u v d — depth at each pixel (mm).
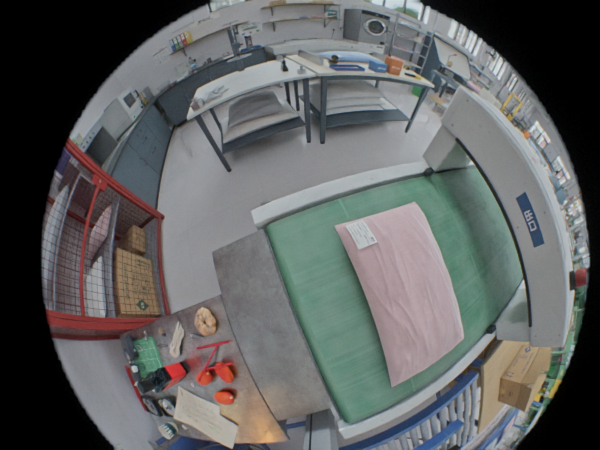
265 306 495
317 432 433
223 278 514
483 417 385
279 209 552
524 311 306
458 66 1196
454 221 539
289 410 418
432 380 432
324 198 562
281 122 1313
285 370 452
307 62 820
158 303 1092
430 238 421
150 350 462
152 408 362
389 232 424
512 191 245
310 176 1428
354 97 1187
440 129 431
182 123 1792
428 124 1695
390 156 1494
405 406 401
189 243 1313
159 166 1413
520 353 436
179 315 506
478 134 271
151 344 469
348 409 407
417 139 1585
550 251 139
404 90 1977
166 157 1624
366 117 1360
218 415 414
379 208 546
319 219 538
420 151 1533
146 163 1134
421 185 571
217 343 475
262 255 528
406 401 406
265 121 1212
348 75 805
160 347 454
